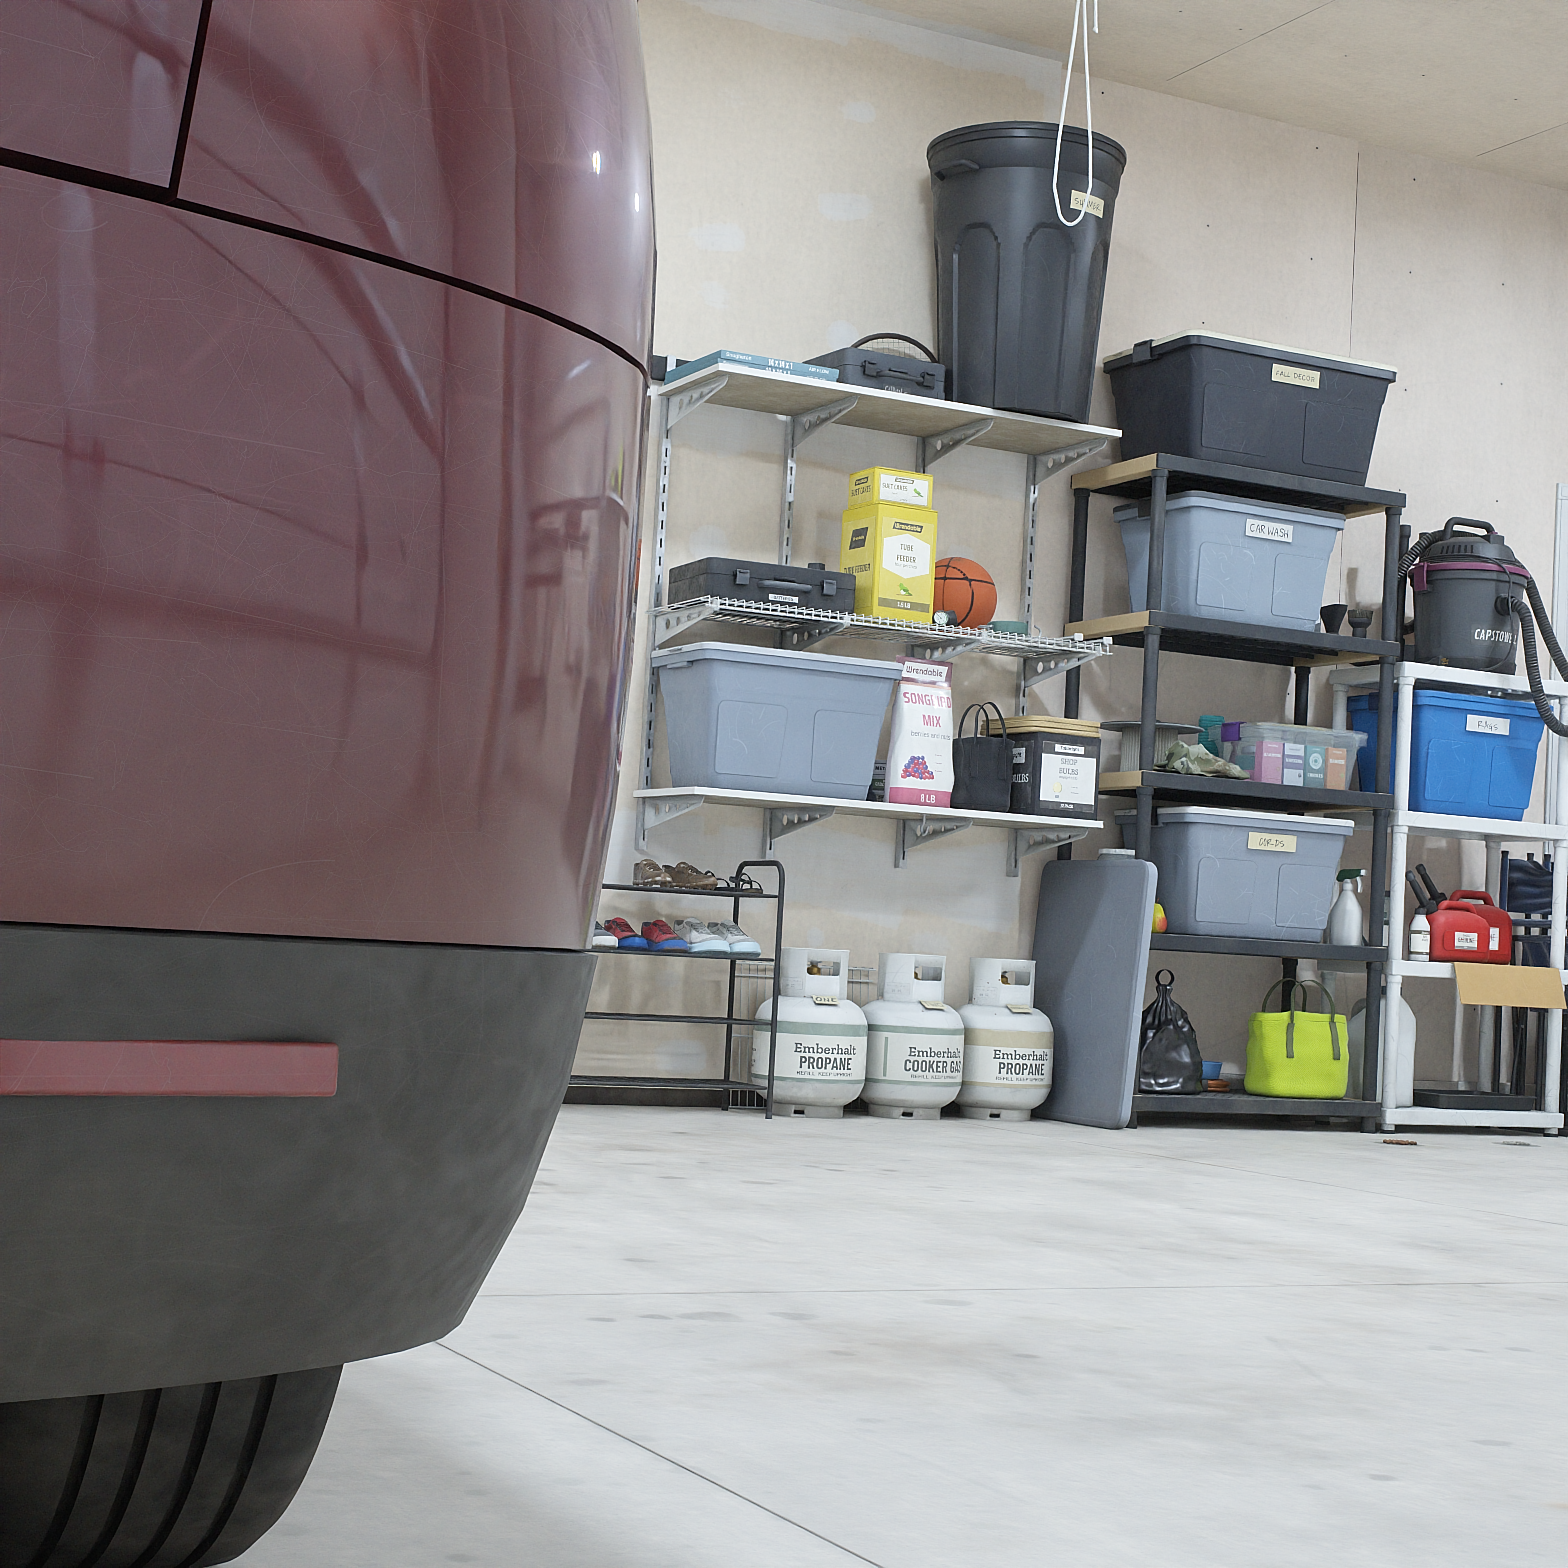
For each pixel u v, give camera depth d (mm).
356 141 1024
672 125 7113
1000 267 7020
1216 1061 7913
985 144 7032
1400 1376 2955
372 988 1034
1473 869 8401
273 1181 1034
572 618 1116
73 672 924
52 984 934
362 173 1025
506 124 1091
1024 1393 2697
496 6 1092
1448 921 7737
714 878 6728
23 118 929
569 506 1117
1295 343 8134
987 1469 2286
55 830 927
